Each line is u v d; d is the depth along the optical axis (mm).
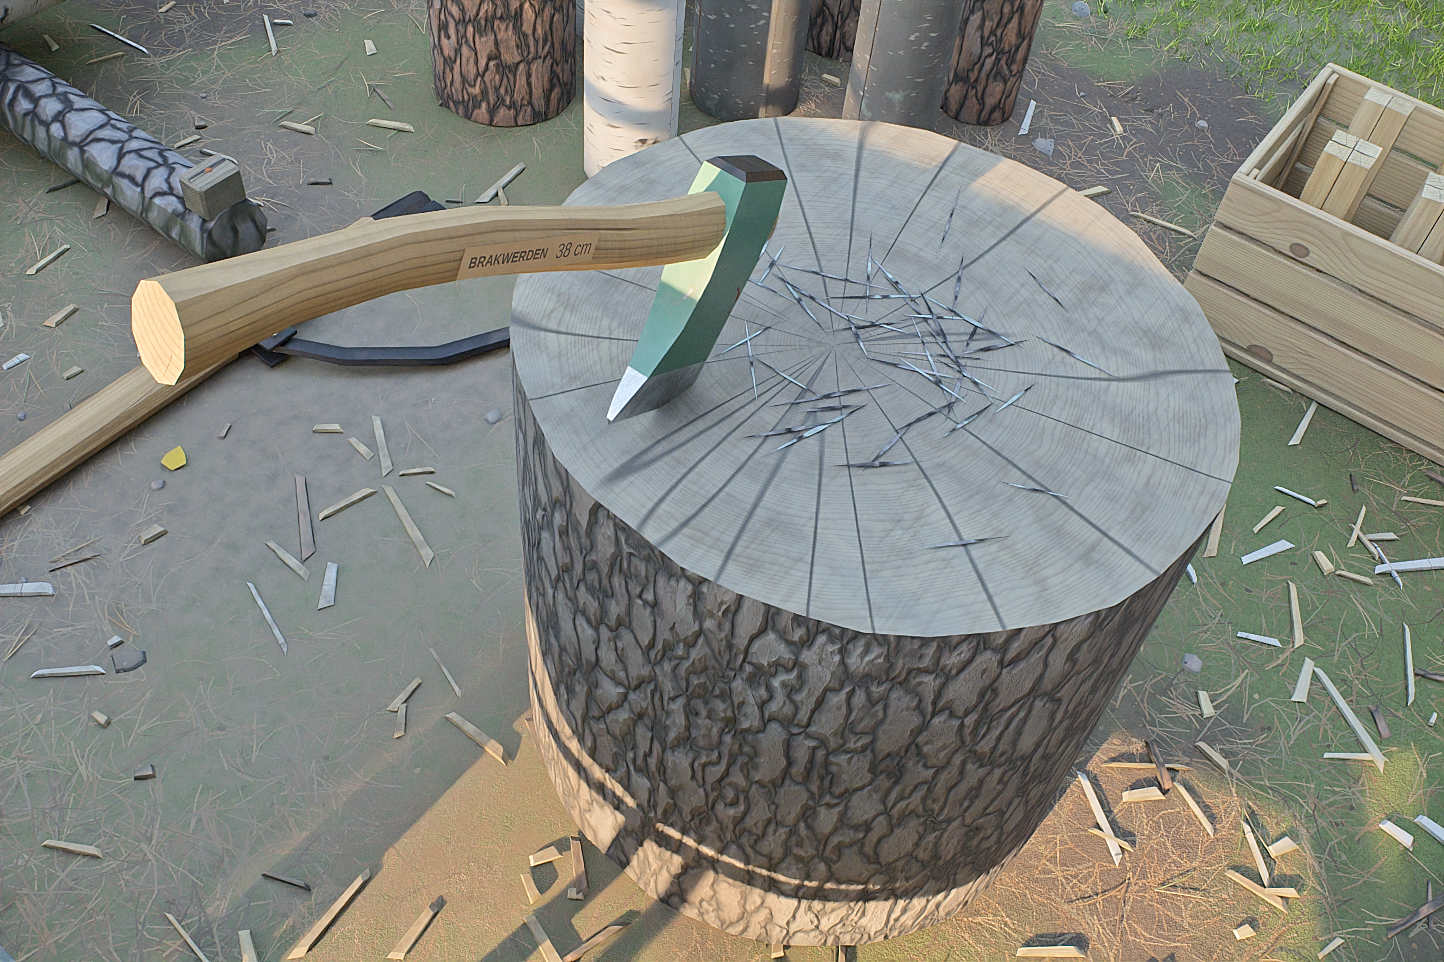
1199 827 1092
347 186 1510
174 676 1108
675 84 1459
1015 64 1612
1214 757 1127
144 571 1170
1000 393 794
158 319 421
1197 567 1260
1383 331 1314
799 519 723
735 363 793
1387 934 1046
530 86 1566
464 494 1249
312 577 1179
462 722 1095
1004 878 1051
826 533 719
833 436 762
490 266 536
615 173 896
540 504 807
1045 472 757
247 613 1151
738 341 804
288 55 1657
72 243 1419
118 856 1009
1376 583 1265
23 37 1639
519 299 813
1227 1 1904
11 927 971
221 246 1371
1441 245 1293
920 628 685
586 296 819
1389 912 1058
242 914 989
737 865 918
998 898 1040
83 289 1378
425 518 1228
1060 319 838
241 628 1141
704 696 777
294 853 1021
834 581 699
